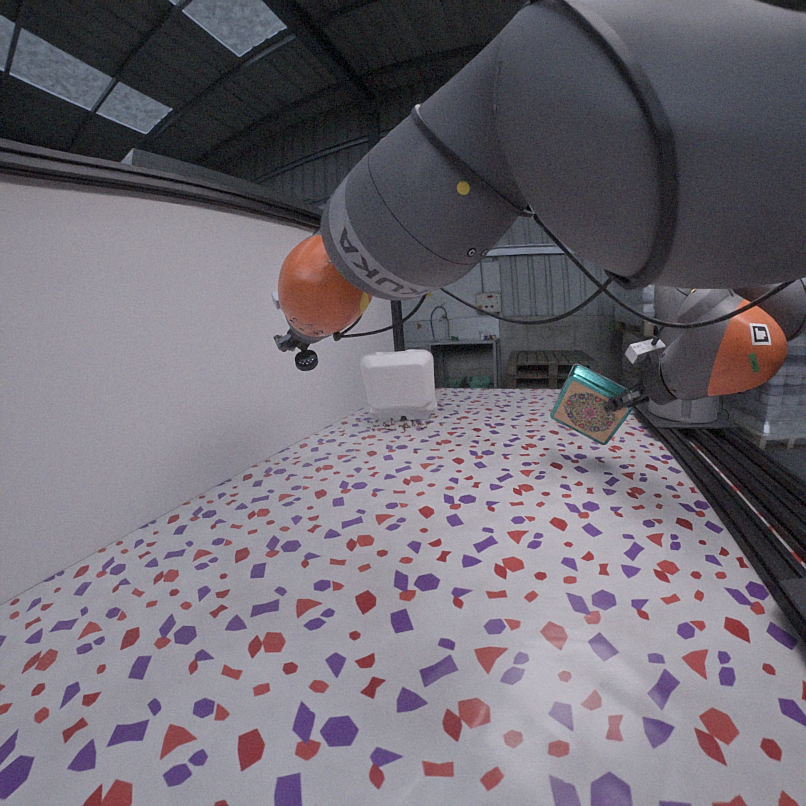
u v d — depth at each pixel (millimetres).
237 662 258
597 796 107
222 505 615
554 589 352
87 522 393
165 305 567
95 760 109
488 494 618
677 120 50
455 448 866
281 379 930
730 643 182
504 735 178
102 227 396
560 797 114
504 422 1041
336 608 358
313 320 388
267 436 878
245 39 2569
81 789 86
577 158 80
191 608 328
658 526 418
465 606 350
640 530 422
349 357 1272
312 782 141
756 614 196
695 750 110
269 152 5252
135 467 508
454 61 3468
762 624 181
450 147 174
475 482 672
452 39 2983
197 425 662
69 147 3126
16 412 286
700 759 103
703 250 76
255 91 3719
